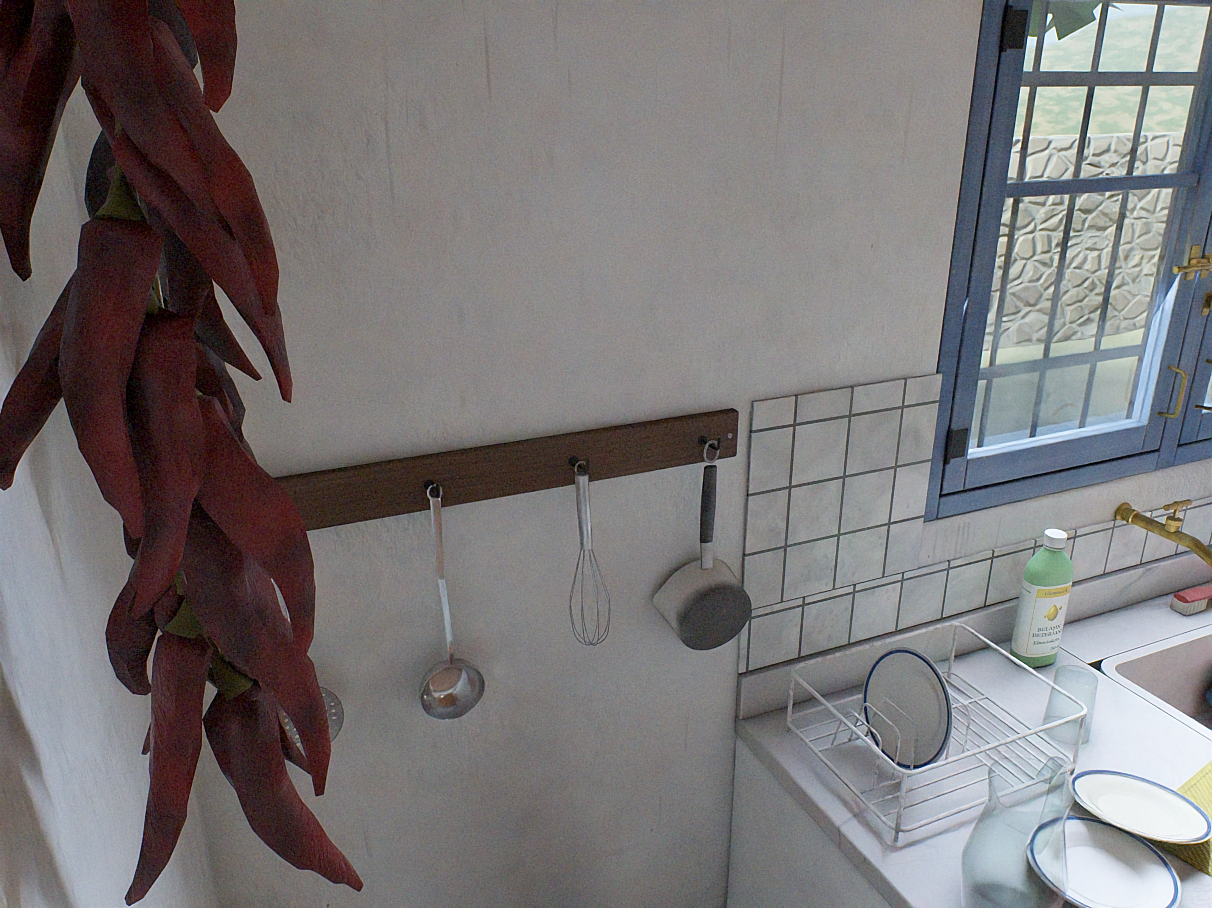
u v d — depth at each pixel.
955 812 1.301
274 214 1.015
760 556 1.444
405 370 1.131
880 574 1.563
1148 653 1.702
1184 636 1.754
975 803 1.316
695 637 1.349
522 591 1.301
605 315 1.214
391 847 1.355
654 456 1.290
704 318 1.274
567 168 1.130
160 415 0.340
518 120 1.088
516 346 1.178
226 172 0.331
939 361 1.485
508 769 1.394
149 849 0.380
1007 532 1.669
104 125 0.340
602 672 1.405
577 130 1.120
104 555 0.730
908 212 1.351
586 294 1.193
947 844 1.275
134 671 0.424
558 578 1.317
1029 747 1.461
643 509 1.337
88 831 0.497
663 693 1.468
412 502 1.168
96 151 0.505
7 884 0.339
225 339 0.413
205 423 0.360
